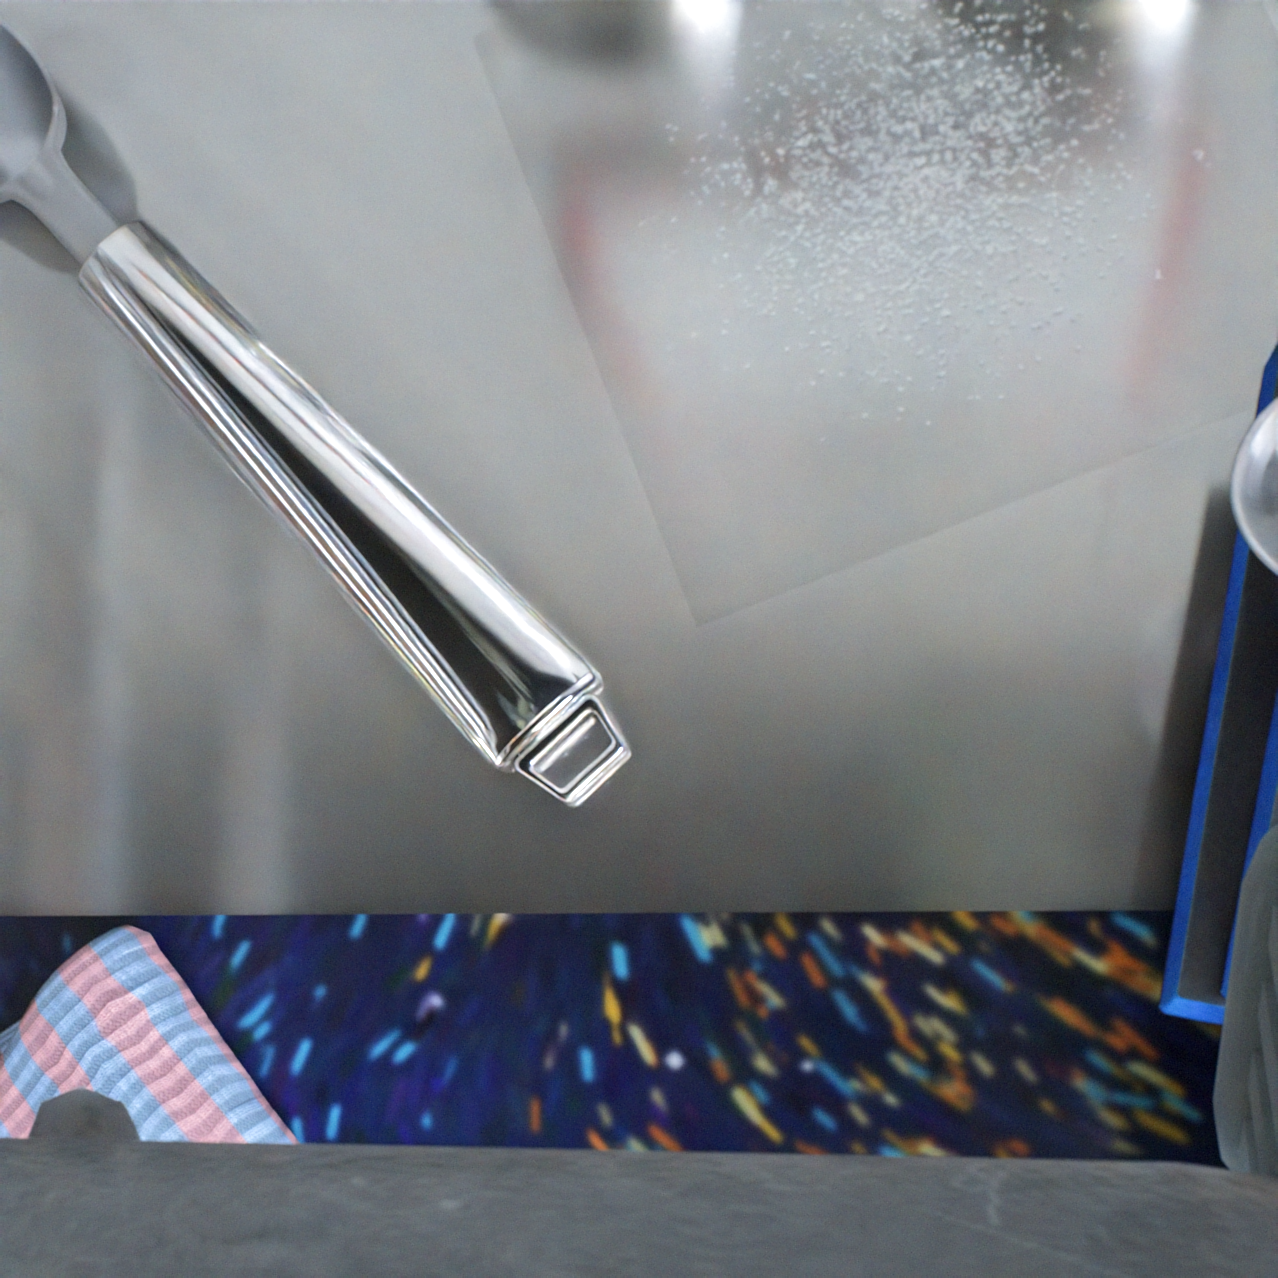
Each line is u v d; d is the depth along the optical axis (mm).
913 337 347
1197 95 337
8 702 393
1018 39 347
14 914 388
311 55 386
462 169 375
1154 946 323
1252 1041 130
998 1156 327
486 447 368
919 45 352
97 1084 357
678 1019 345
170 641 384
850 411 349
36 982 382
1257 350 330
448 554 358
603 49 369
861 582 346
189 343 366
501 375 369
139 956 362
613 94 367
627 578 358
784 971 340
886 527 346
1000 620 338
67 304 397
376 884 367
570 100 370
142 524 388
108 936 364
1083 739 333
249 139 388
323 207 383
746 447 354
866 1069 335
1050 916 328
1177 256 335
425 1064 357
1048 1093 326
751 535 352
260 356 365
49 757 389
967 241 346
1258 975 129
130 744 384
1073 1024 326
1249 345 331
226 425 366
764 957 342
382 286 377
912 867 339
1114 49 342
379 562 359
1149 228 337
